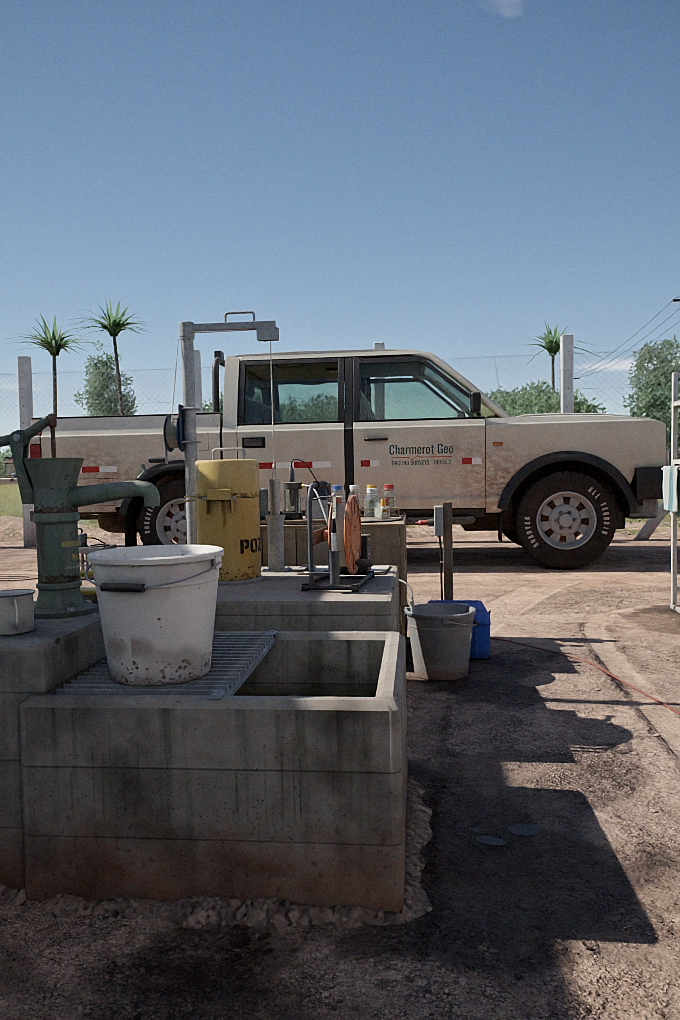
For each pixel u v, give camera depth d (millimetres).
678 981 1266
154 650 1559
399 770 1446
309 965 1321
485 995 1240
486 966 1310
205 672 1644
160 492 6455
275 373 7382
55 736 1507
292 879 1472
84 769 1505
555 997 1233
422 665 3059
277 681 2060
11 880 1567
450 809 1900
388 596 2314
